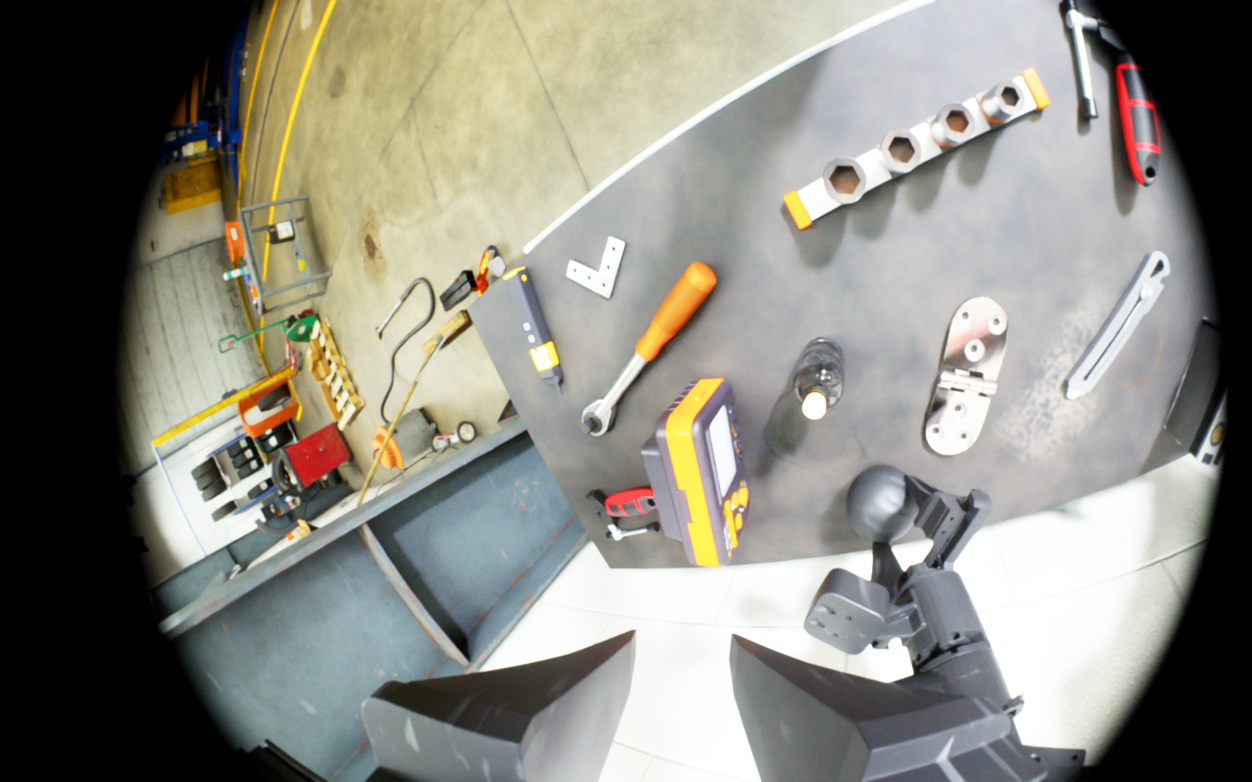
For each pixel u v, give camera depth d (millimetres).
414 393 2693
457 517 703
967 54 185
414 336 2396
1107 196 168
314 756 315
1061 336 227
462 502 721
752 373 372
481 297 498
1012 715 132
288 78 2229
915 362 299
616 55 1165
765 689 74
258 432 5074
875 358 314
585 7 1118
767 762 65
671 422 316
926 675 170
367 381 3126
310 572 439
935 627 188
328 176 2316
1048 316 229
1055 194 193
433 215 1878
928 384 299
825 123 259
